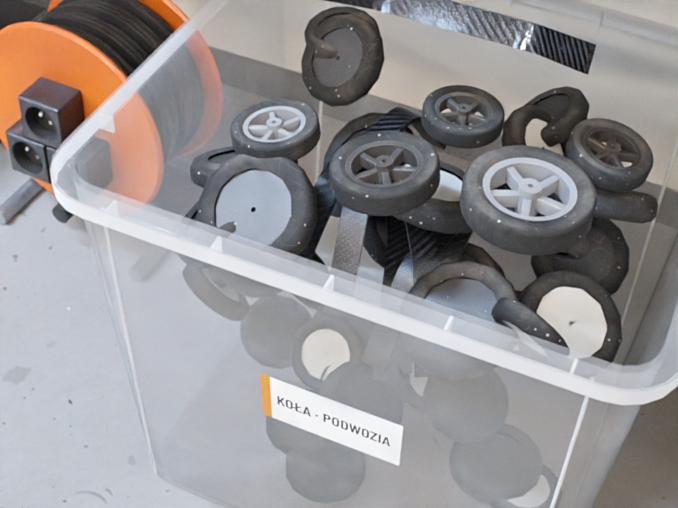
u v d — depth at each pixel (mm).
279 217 778
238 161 790
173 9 1104
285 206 778
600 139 828
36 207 1246
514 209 823
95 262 1188
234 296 890
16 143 1119
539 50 904
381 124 864
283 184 781
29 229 1220
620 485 1011
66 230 1222
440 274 806
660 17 1113
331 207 822
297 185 774
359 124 939
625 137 820
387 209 729
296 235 769
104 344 1107
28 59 1077
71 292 1155
